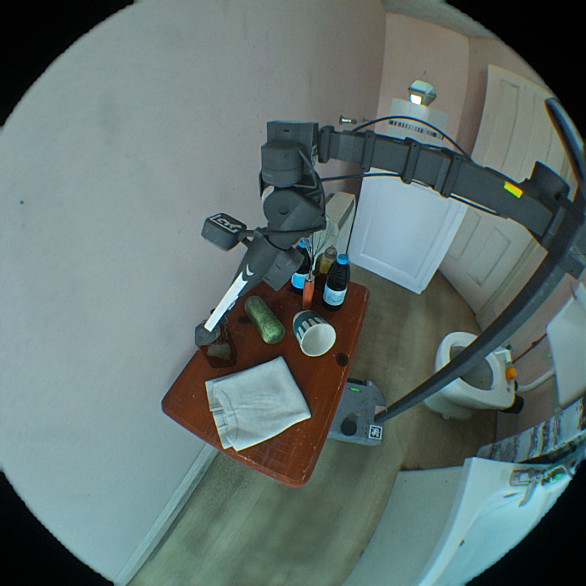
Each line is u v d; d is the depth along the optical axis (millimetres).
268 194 221
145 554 398
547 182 153
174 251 369
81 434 242
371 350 1306
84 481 230
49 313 180
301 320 470
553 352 539
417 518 459
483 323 1369
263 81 353
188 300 453
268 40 279
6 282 110
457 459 807
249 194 513
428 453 863
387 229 1422
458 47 690
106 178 200
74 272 205
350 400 949
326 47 463
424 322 1450
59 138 113
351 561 515
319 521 683
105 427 299
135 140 210
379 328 1417
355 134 230
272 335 477
